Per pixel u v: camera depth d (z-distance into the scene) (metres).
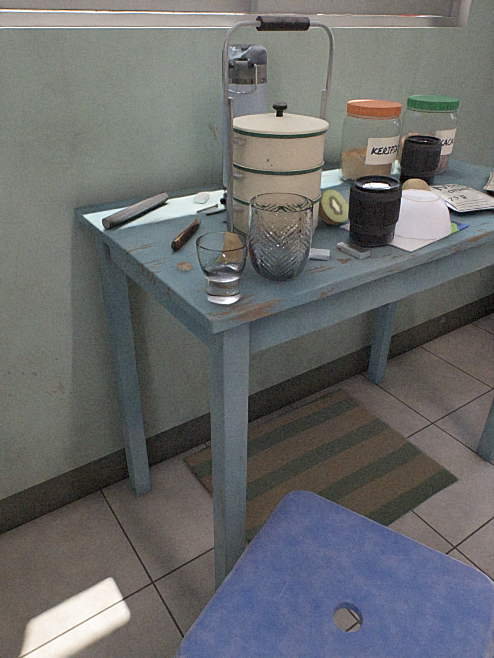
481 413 1.572
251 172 0.750
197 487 1.312
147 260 0.742
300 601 0.628
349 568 0.666
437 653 0.578
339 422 1.523
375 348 1.636
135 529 1.203
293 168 0.740
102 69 0.883
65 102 0.873
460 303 1.925
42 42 0.816
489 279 1.971
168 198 0.990
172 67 0.948
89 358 1.118
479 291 1.968
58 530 1.198
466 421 1.540
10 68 0.807
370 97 1.246
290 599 0.630
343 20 1.145
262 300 0.643
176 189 1.060
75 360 1.101
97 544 1.168
